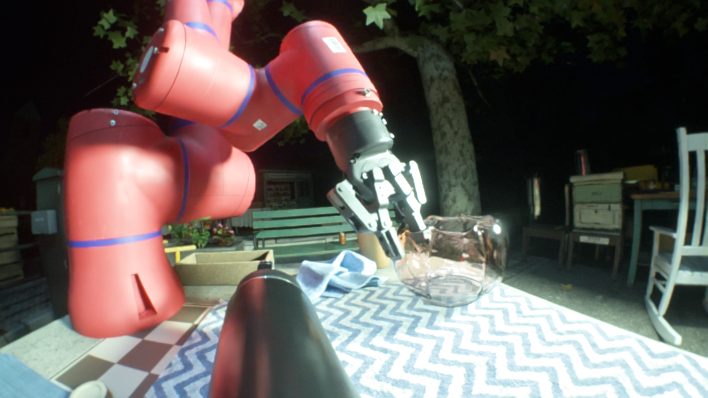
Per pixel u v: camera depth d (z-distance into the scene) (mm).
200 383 101
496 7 1084
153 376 90
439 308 233
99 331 99
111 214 144
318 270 335
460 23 1234
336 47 231
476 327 178
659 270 456
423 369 135
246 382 50
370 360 154
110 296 124
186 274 301
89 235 119
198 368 117
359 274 349
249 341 73
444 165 2253
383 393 114
